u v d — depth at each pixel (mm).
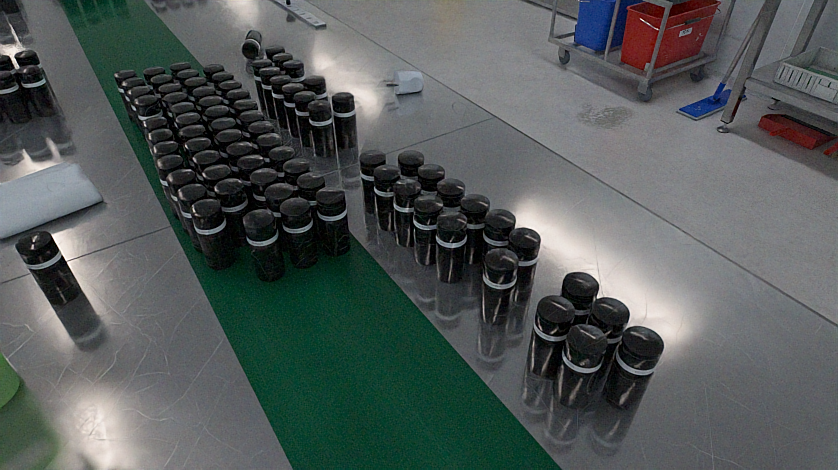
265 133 650
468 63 3033
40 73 804
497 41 3284
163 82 757
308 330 506
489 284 481
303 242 547
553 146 2345
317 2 3877
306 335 501
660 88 2777
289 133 783
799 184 2117
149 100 713
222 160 656
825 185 2111
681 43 2621
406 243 592
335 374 468
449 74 2922
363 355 483
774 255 1804
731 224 1930
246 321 514
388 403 446
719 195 2064
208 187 581
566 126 2479
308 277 560
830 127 2459
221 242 549
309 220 539
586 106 2629
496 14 3660
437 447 417
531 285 524
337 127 738
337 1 3892
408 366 474
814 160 2249
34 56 842
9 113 804
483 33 3389
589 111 2589
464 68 2981
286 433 426
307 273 564
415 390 455
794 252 1815
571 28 3448
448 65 3013
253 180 569
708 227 1918
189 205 548
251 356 483
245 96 723
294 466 406
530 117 2547
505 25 3496
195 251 591
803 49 2409
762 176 2161
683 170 2197
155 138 637
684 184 2121
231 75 772
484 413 439
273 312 523
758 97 2692
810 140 2301
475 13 3678
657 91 2750
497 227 510
